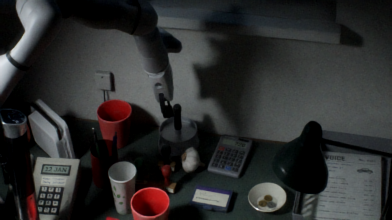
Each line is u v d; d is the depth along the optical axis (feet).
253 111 9.000
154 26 7.627
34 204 7.708
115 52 9.015
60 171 8.536
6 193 8.614
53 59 9.219
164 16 8.502
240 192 8.515
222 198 8.388
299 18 8.395
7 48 9.277
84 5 7.231
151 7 7.597
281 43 8.560
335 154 8.788
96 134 9.250
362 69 8.503
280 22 8.352
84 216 8.343
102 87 9.173
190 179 8.680
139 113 9.313
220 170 8.696
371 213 8.145
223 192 8.449
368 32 8.301
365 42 8.358
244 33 8.384
